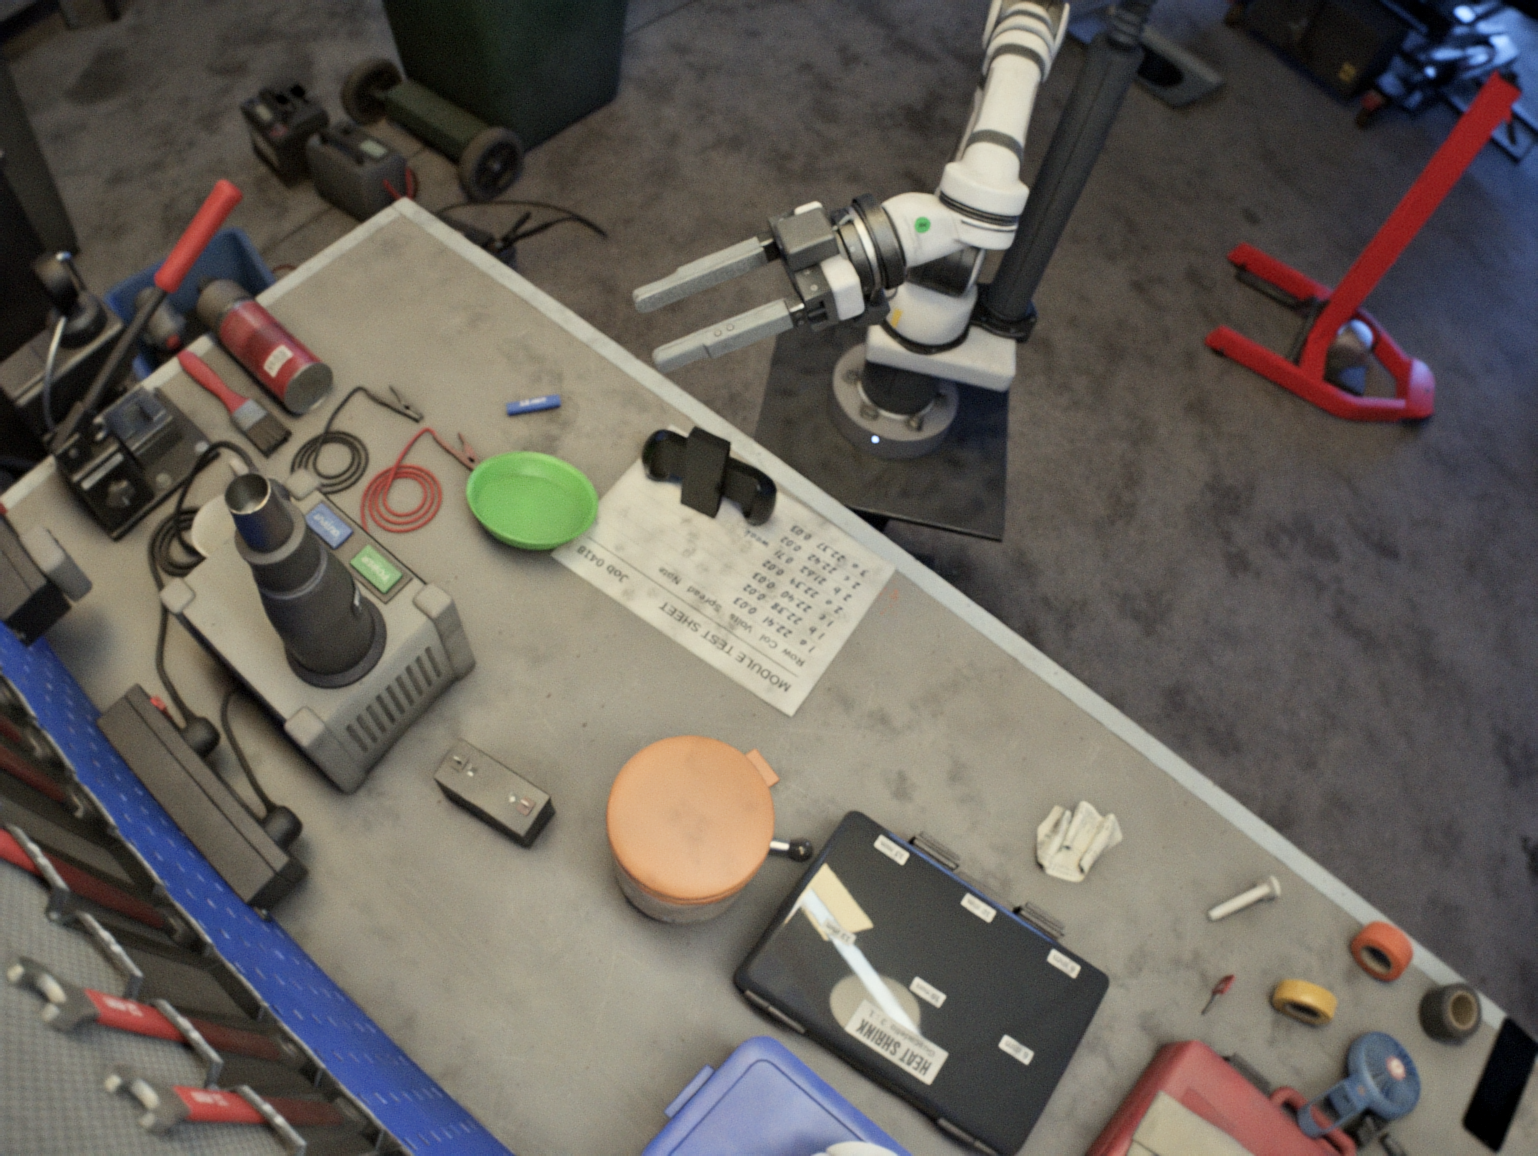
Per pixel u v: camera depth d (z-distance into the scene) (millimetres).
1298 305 2613
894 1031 768
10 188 1169
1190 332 2563
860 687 974
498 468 1014
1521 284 3009
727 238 2499
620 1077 773
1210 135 3081
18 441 1445
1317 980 874
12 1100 190
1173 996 855
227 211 835
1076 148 930
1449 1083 828
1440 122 3503
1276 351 2583
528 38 2227
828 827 902
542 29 2243
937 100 2931
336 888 816
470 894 832
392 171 2281
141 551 943
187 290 2028
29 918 297
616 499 1043
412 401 1073
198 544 864
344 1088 438
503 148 2391
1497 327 2846
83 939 331
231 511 574
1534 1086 829
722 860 705
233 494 591
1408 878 1868
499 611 965
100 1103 231
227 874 732
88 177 2397
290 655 759
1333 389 2424
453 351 1113
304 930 794
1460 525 2376
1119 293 2596
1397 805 1950
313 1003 628
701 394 2242
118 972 336
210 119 2553
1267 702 2037
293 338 1028
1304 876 926
